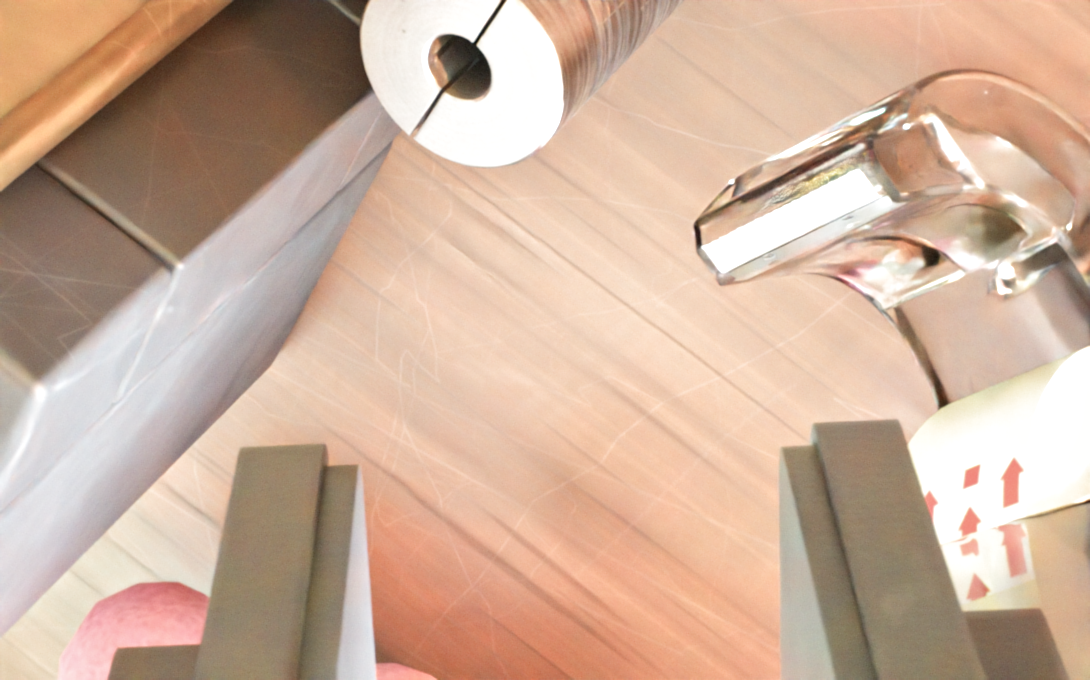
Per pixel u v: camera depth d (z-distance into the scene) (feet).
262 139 1.059
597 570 1.307
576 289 1.221
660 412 1.236
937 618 0.480
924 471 0.984
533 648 1.355
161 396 1.131
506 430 1.286
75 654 1.364
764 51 1.110
